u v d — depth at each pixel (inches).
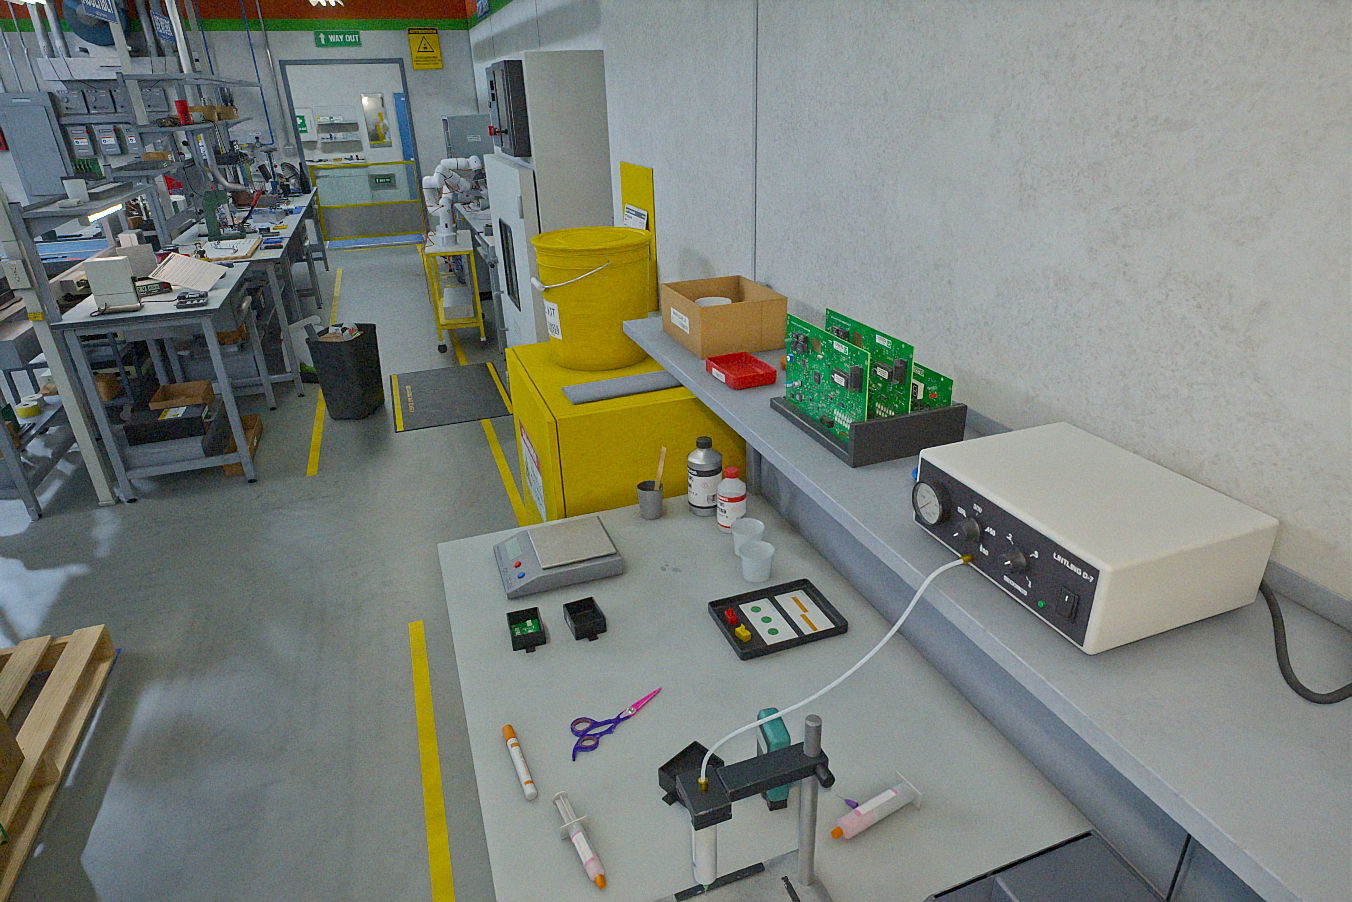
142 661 107.24
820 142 52.96
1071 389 36.29
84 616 117.11
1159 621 24.36
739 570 59.74
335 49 367.00
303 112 471.33
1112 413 34.37
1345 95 24.23
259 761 90.36
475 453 166.89
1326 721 21.66
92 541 137.35
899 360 36.63
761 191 62.36
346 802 84.75
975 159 39.59
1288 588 26.70
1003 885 23.26
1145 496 26.25
